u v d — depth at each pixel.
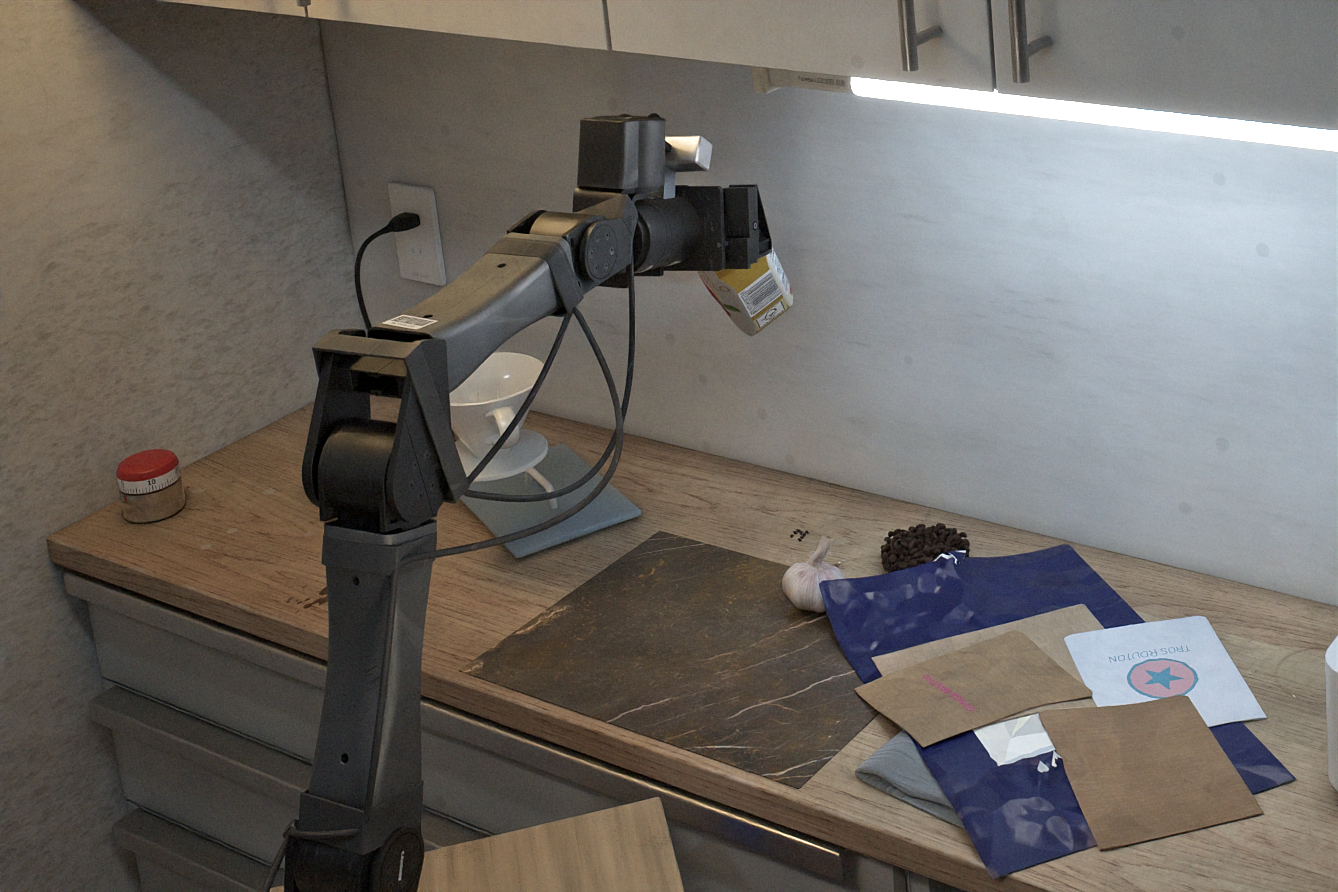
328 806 1.332
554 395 2.274
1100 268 1.831
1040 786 1.542
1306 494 1.772
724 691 1.716
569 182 2.177
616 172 1.604
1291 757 1.576
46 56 2.048
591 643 1.805
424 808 1.888
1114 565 1.879
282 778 1.950
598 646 1.800
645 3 1.624
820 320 2.030
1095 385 1.866
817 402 2.060
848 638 1.774
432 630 1.848
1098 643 1.745
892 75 1.507
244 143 2.264
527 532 1.370
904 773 1.571
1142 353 1.829
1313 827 1.491
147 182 2.160
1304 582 1.795
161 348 2.190
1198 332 1.792
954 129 1.882
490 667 1.778
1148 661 1.713
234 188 2.257
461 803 1.853
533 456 1.906
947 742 1.598
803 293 2.034
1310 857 1.459
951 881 1.496
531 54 2.161
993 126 1.857
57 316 2.079
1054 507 1.927
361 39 2.304
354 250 2.404
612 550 1.971
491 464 1.895
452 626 1.852
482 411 1.855
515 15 1.708
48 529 2.088
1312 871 1.444
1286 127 1.463
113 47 2.113
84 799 2.148
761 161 2.021
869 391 2.018
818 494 2.056
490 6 1.721
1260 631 1.753
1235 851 1.471
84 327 2.107
